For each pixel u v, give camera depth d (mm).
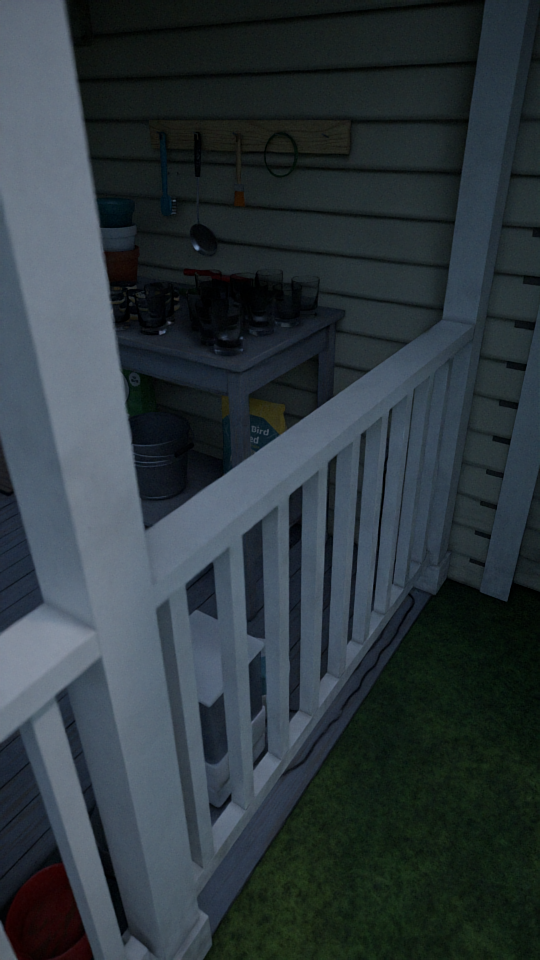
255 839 1415
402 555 1829
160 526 876
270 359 1691
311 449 1063
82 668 701
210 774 1413
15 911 1255
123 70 2010
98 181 2273
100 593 689
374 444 1380
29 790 1527
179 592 870
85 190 531
